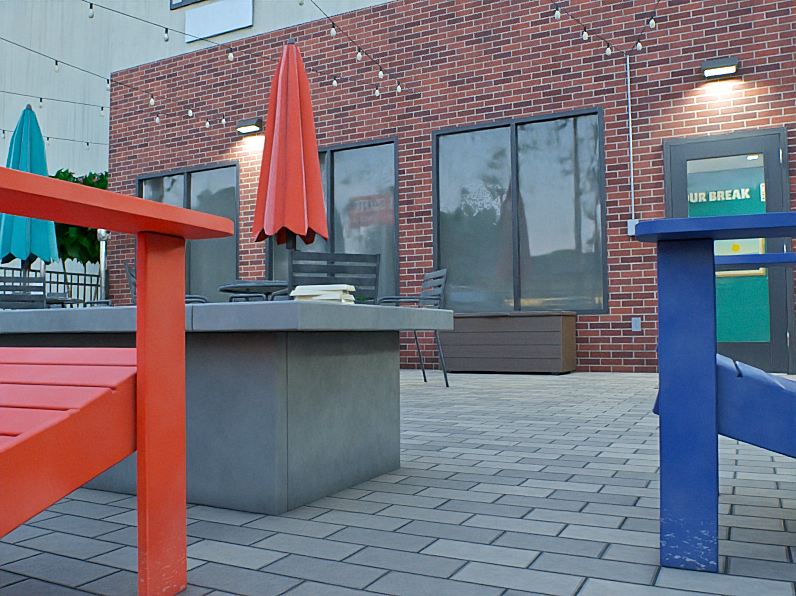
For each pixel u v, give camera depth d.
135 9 9.648
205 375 1.608
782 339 5.912
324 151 8.132
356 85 7.958
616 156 6.618
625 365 6.506
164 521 1.026
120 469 1.722
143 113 9.483
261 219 4.919
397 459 2.019
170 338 1.051
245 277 8.566
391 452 1.987
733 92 6.171
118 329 1.603
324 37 8.184
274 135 4.928
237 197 8.664
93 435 0.937
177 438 1.059
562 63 6.888
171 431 1.047
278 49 8.483
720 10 6.242
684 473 1.138
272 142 4.989
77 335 1.811
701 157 6.261
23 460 0.833
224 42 8.879
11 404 0.967
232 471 1.562
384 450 1.950
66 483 0.892
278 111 4.939
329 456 1.697
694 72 6.327
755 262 1.582
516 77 7.099
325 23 8.186
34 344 1.889
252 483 1.536
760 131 6.050
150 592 0.993
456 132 7.401
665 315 1.161
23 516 0.830
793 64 5.958
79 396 0.956
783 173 5.956
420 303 5.501
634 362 6.471
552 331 6.236
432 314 1.950
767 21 6.063
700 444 1.130
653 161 6.463
